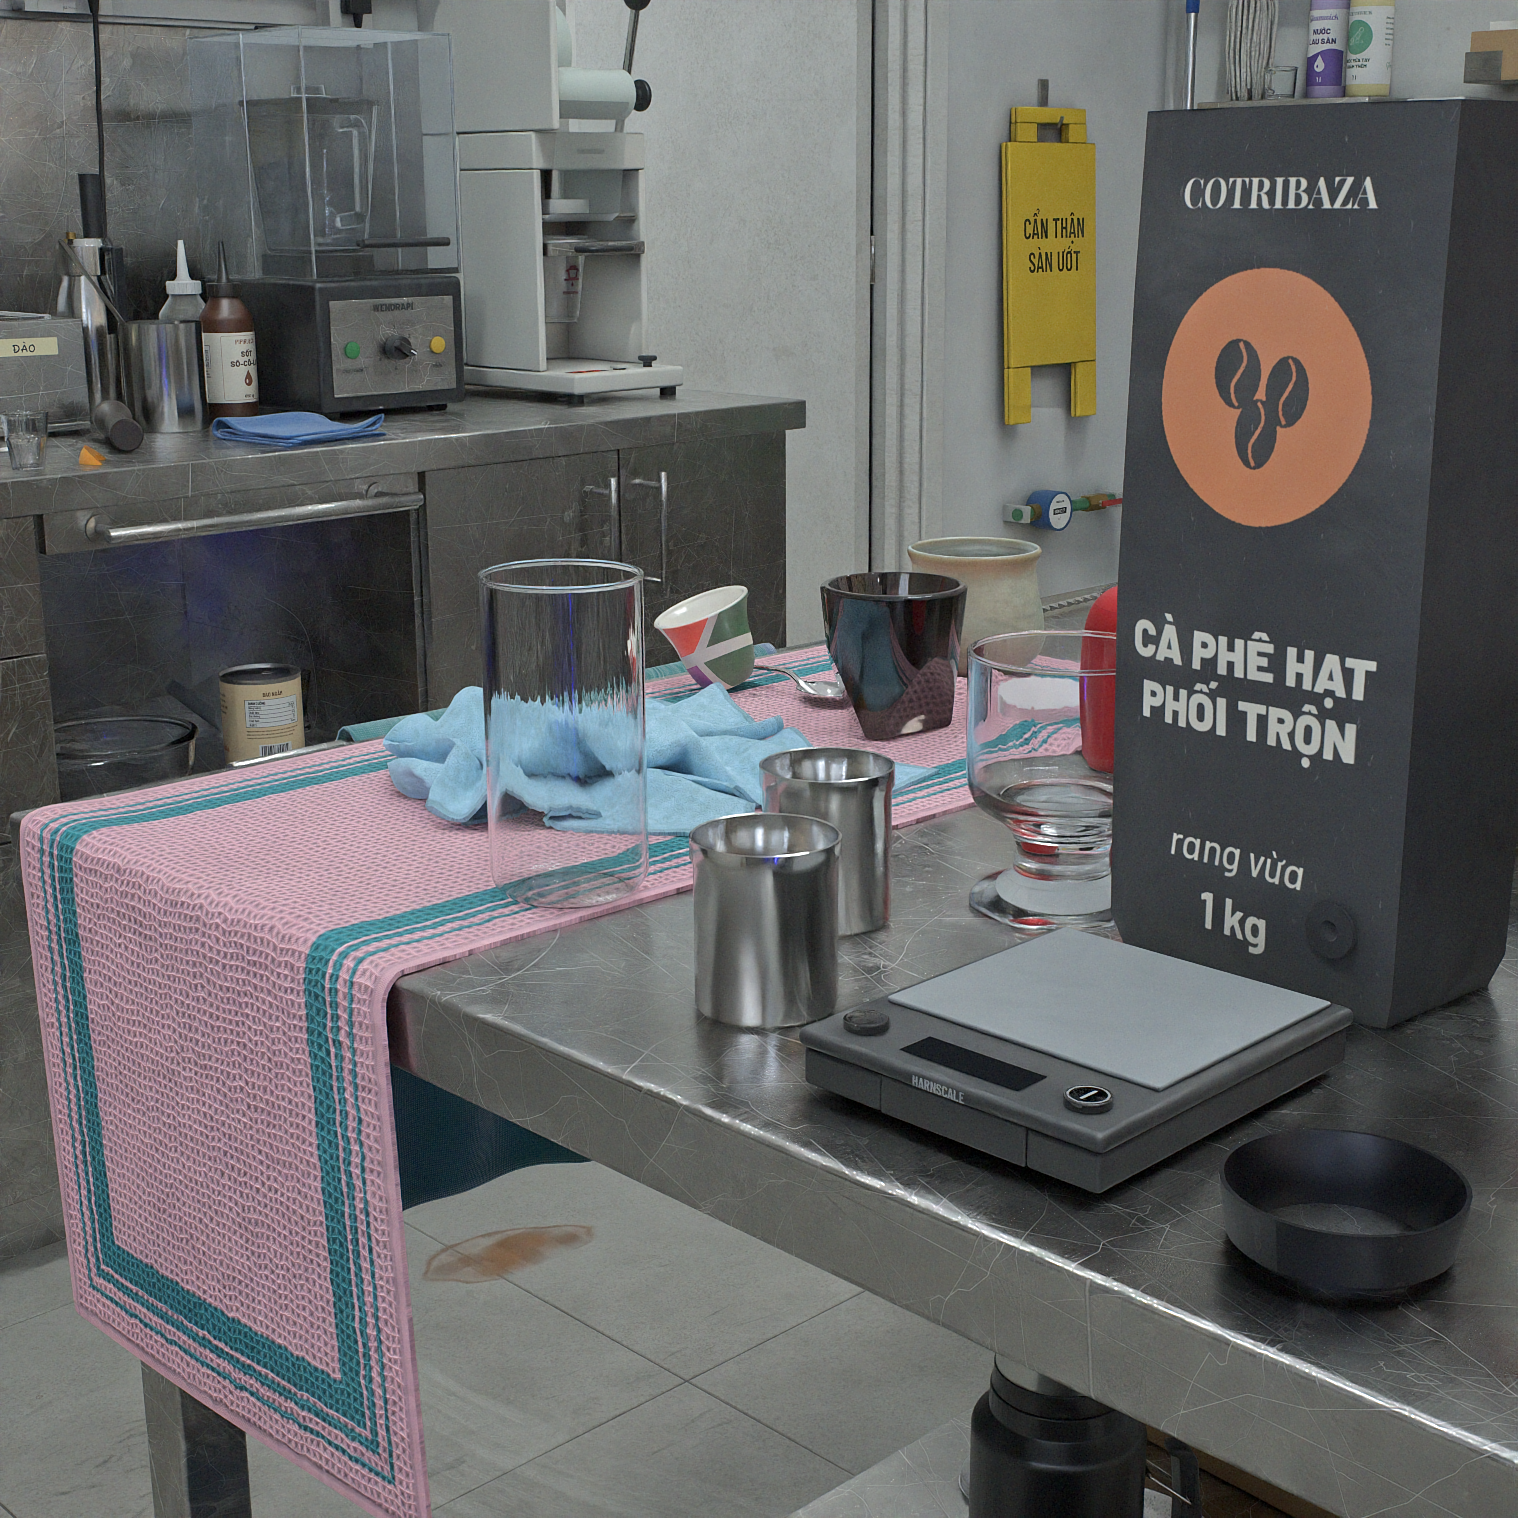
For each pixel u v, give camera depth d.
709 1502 2.017
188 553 3.053
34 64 2.806
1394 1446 0.556
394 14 3.130
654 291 4.543
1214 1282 0.618
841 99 4.060
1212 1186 0.678
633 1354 2.274
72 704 2.989
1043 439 4.400
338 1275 0.926
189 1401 1.156
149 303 2.978
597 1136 0.782
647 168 4.490
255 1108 0.953
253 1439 2.124
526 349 3.005
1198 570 0.819
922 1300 0.674
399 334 2.794
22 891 2.356
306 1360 0.963
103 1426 2.148
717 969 0.806
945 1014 0.750
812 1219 0.705
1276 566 0.789
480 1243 2.516
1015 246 4.171
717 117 4.311
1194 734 0.832
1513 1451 0.535
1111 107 4.361
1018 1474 1.188
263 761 1.191
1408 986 0.800
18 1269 2.463
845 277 4.135
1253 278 0.780
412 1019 0.857
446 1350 2.285
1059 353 4.308
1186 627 0.827
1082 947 0.815
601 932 0.913
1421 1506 0.554
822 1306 2.369
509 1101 0.818
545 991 0.846
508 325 3.024
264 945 0.923
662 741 1.092
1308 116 0.754
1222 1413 0.595
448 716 1.119
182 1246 1.032
